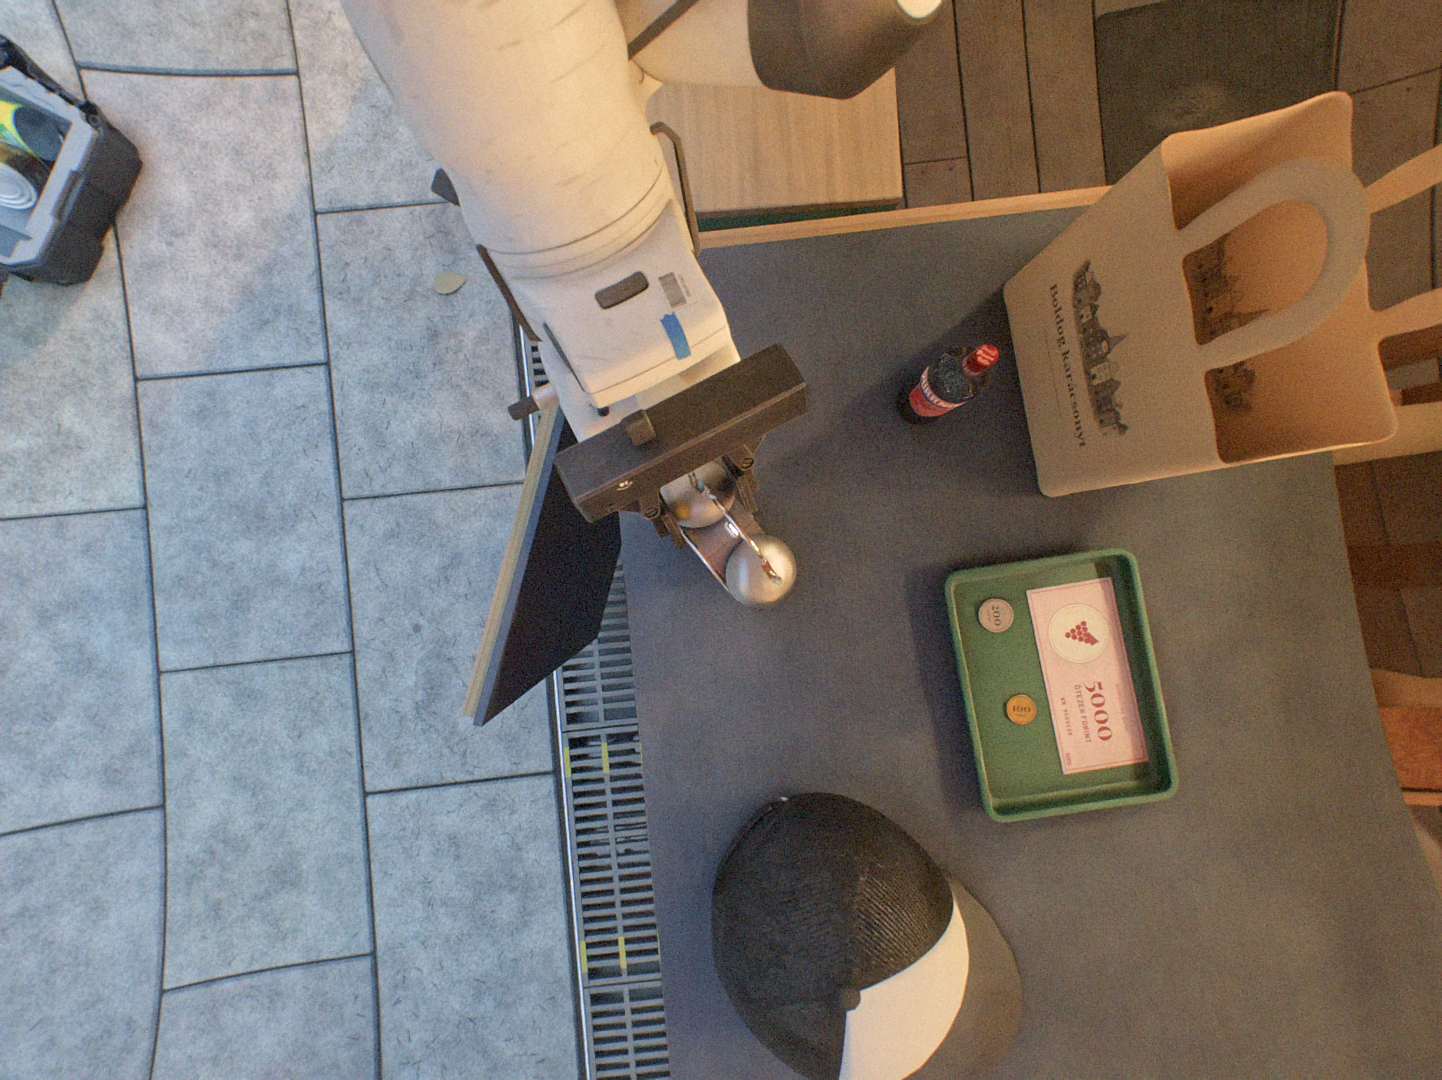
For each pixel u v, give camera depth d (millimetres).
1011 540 642
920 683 638
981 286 651
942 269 652
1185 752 635
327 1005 1509
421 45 240
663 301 292
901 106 1579
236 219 1571
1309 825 633
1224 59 1571
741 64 283
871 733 636
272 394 1556
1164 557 642
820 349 649
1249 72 1570
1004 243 652
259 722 1530
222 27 1584
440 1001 1508
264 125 1578
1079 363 549
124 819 1523
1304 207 455
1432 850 1519
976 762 614
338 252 1567
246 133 1578
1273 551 642
